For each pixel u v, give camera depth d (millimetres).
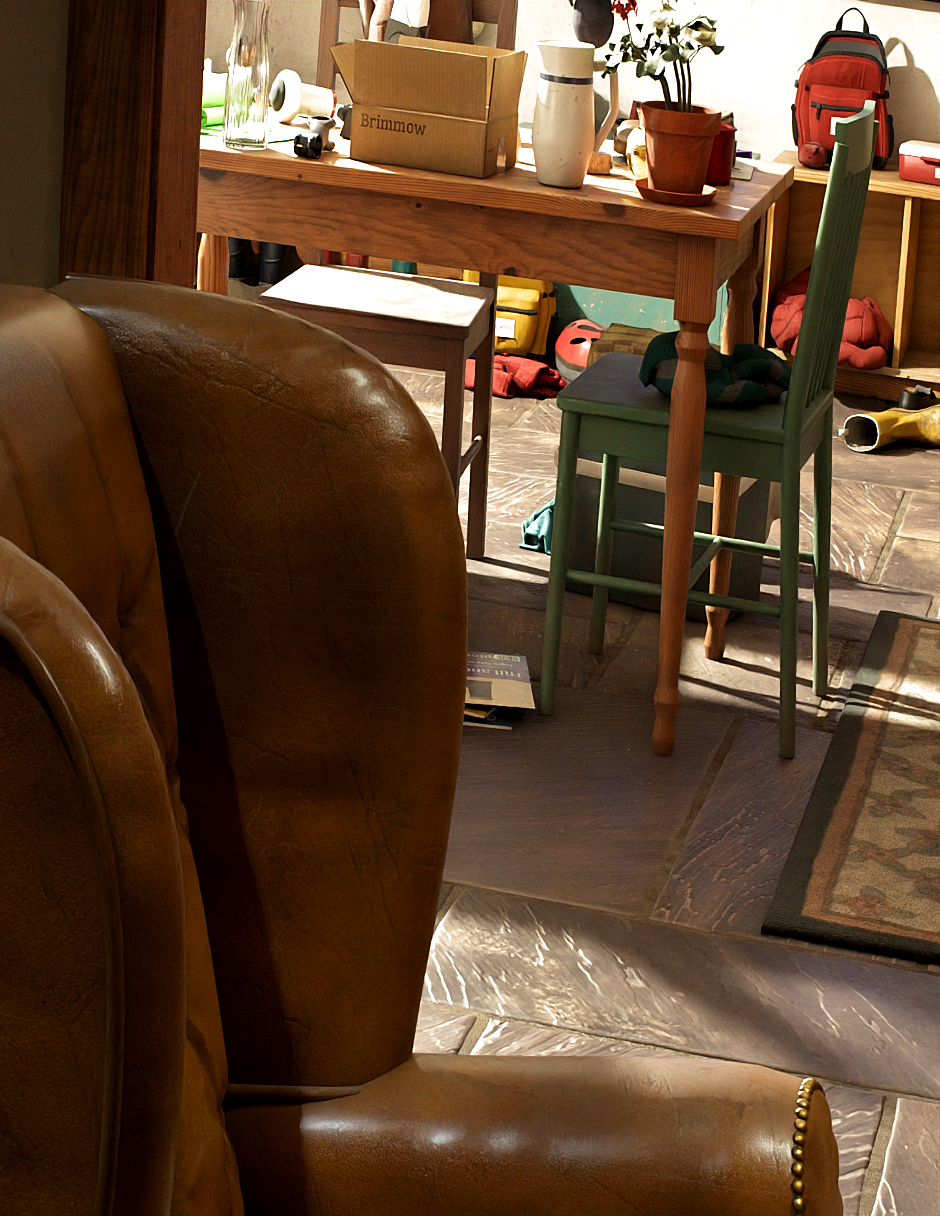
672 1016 4099
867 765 5122
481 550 6155
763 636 5838
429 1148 2085
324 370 2039
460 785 4892
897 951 4369
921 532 6709
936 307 8231
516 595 5945
